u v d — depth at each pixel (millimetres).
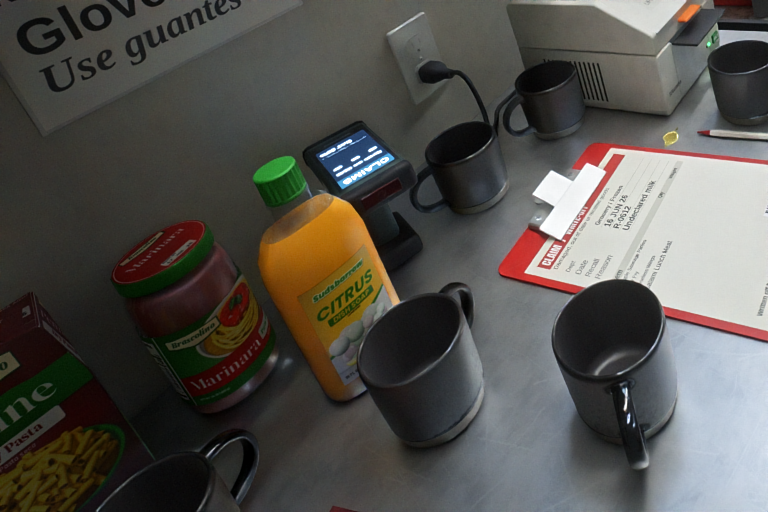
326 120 787
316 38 775
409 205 830
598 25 867
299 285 528
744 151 770
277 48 735
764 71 782
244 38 703
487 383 561
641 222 695
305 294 531
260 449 555
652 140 835
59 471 503
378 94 851
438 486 489
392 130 870
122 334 610
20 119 546
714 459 460
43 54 556
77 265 580
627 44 855
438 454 513
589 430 501
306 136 766
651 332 532
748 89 788
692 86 934
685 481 452
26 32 546
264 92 722
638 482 458
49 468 498
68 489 508
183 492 485
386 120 862
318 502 500
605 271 643
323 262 539
